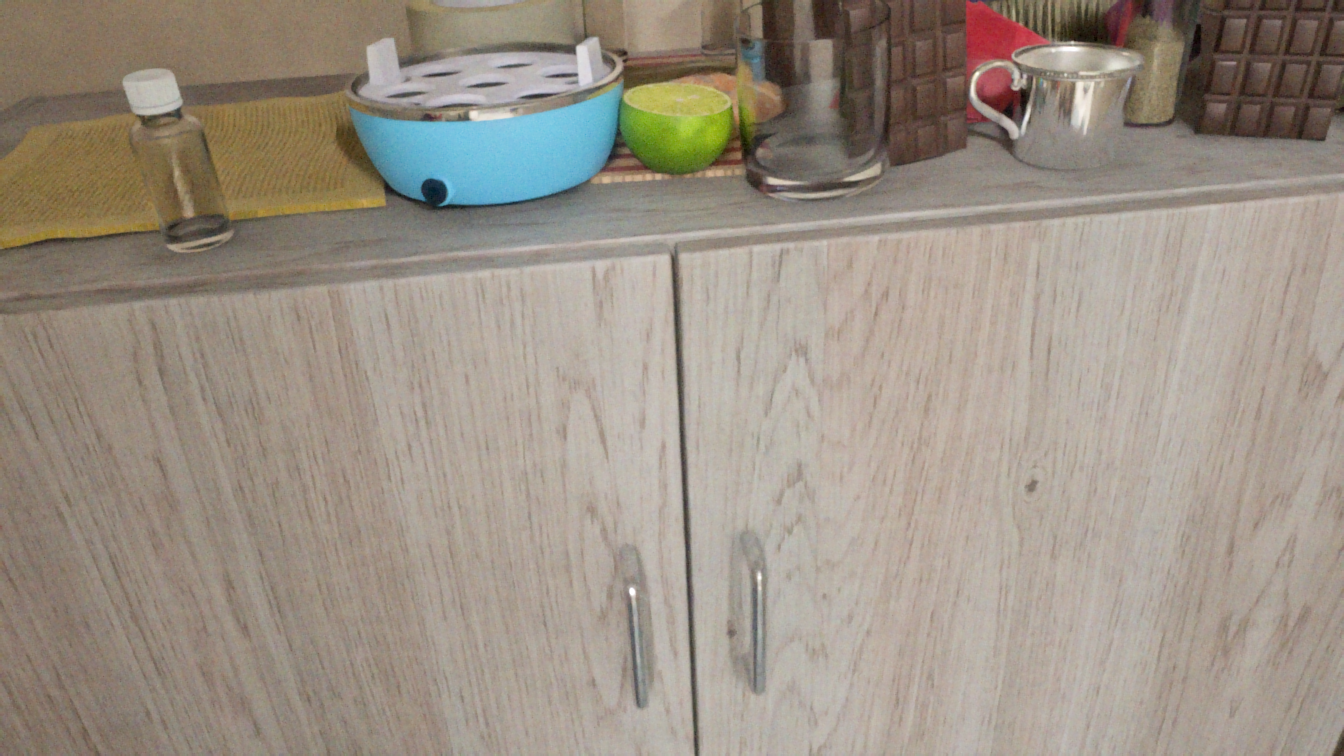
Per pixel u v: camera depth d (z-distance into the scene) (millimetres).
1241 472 623
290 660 607
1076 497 617
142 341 494
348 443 537
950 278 530
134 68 859
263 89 834
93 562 555
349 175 612
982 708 704
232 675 608
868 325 539
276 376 512
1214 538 648
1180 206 528
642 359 533
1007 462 597
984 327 548
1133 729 735
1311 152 581
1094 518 627
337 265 507
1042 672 693
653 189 579
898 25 542
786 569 618
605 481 569
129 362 499
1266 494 634
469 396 531
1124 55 579
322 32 863
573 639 626
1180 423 598
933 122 576
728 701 670
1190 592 670
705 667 652
